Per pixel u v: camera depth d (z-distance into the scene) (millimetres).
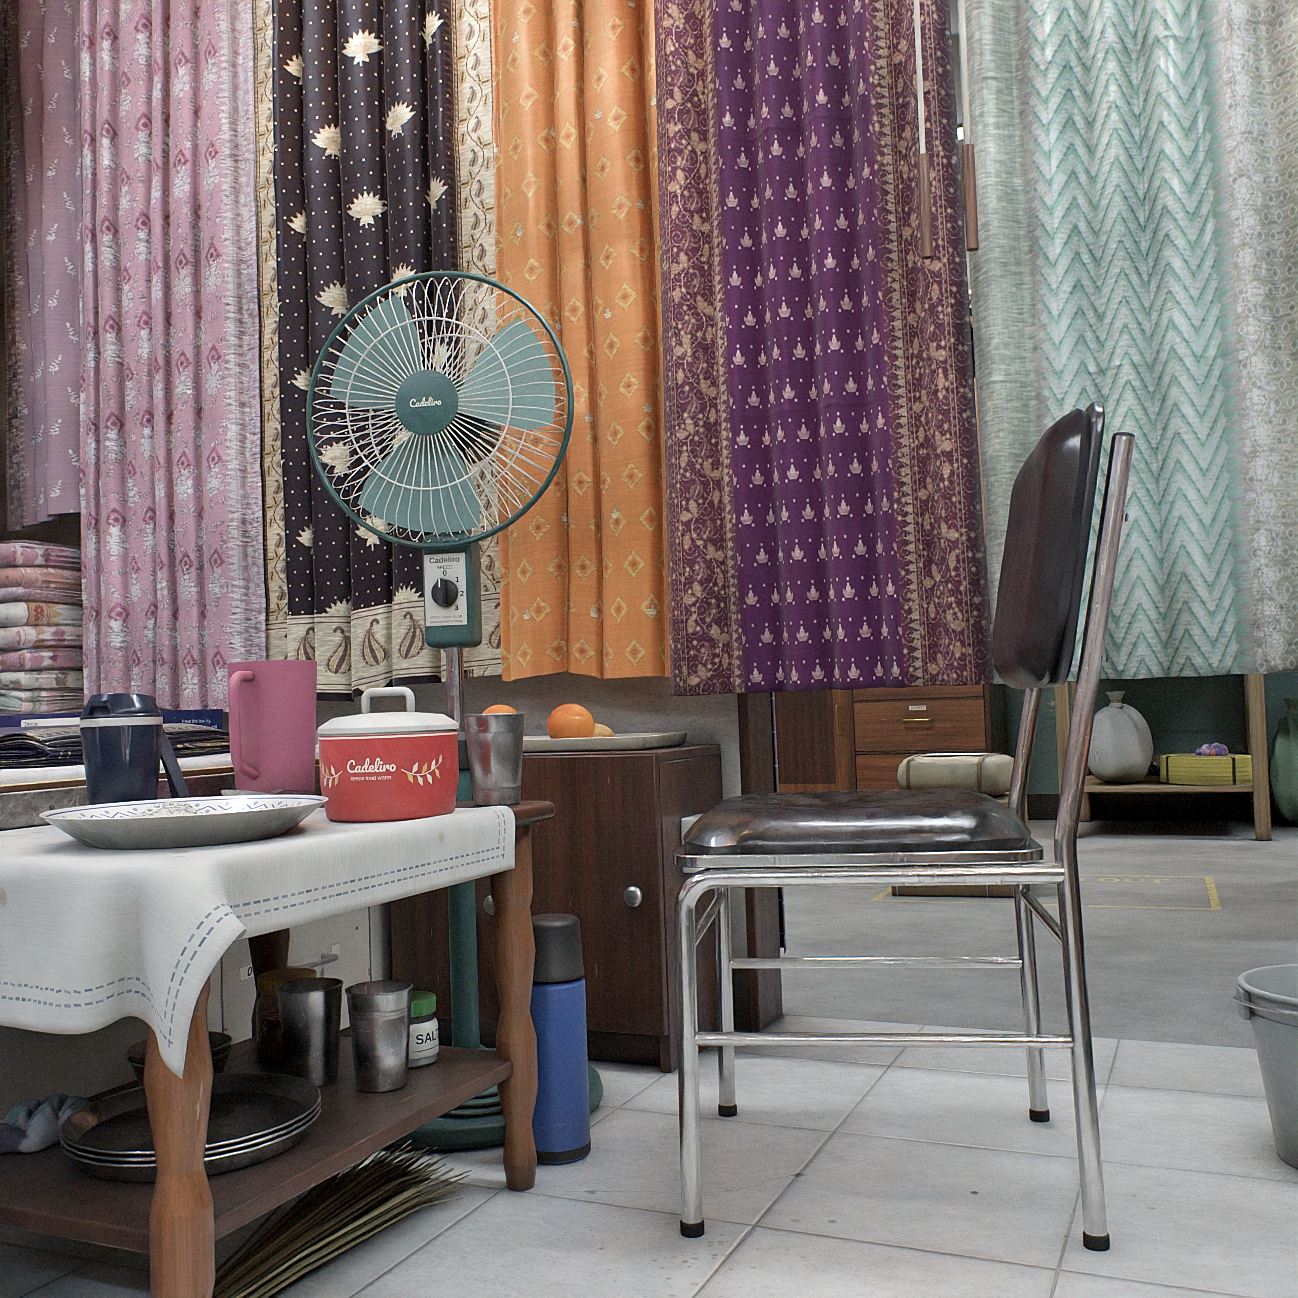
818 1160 1503
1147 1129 1568
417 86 2257
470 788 1770
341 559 2315
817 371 1873
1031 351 1754
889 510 1807
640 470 2035
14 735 1684
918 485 1822
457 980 1749
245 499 2411
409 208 2248
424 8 2280
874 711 5247
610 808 1907
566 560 2127
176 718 2136
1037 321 1744
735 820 1342
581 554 2103
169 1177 972
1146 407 1690
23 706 2500
